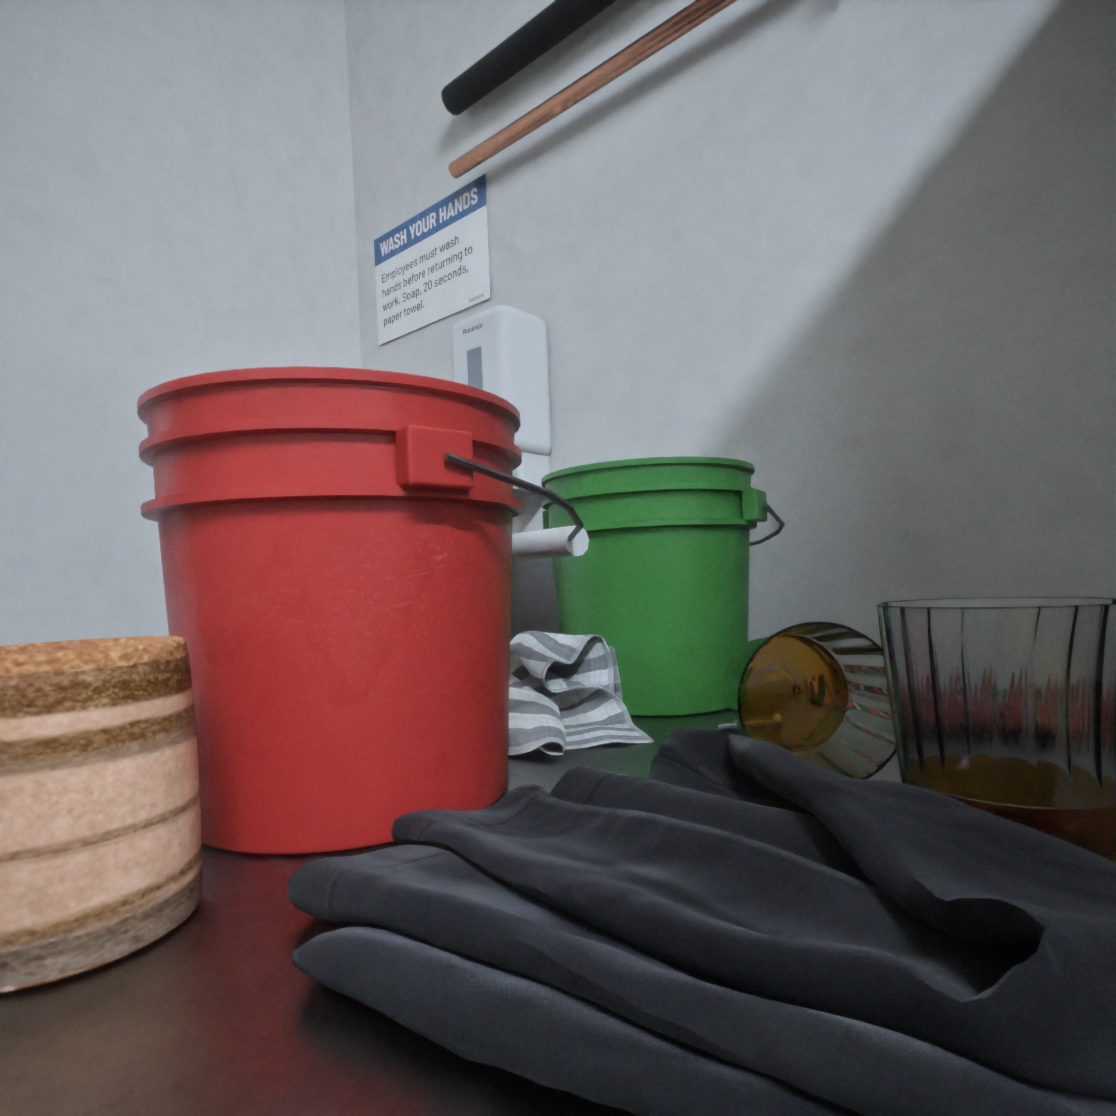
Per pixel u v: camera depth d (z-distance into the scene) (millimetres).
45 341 905
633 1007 141
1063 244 587
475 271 1048
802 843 228
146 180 1004
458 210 1071
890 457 673
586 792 307
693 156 809
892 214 671
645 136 852
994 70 619
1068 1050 116
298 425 268
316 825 279
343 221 1238
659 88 838
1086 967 119
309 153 1196
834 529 708
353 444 277
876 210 680
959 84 636
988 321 621
